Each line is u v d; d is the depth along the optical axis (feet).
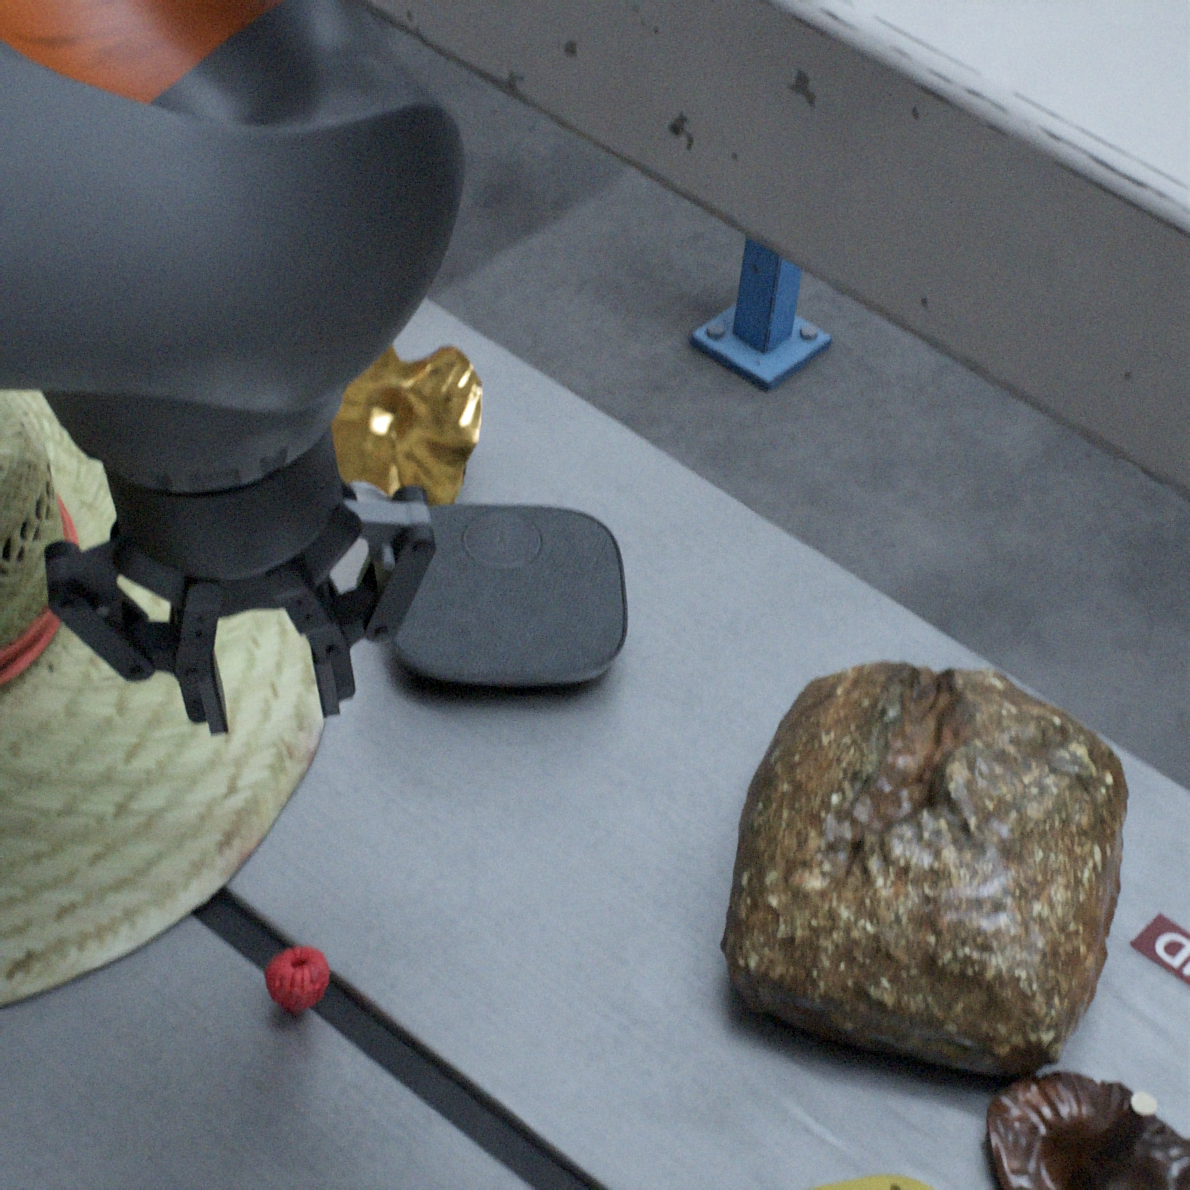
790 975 3.563
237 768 3.841
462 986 3.672
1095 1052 3.681
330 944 3.701
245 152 2.491
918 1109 3.599
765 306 8.433
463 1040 3.615
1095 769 3.712
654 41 2.170
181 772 3.801
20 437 3.624
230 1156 3.473
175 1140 3.482
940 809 3.567
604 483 4.330
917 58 2.017
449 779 3.907
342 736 3.944
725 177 2.193
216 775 3.821
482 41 2.299
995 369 2.106
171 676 3.879
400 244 2.670
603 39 2.205
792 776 3.664
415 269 2.721
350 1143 3.499
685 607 4.165
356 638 3.494
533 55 2.267
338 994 3.673
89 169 2.385
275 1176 3.459
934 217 2.070
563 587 4.086
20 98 2.343
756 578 4.218
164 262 2.454
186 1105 3.517
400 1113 3.534
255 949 3.711
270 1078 3.554
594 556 4.134
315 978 3.568
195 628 3.368
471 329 4.547
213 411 2.902
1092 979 3.605
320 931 3.714
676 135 2.205
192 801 3.786
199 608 3.339
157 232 2.438
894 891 3.528
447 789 3.894
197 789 3.798
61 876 3.672
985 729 3.658
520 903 3.771
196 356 2.549
